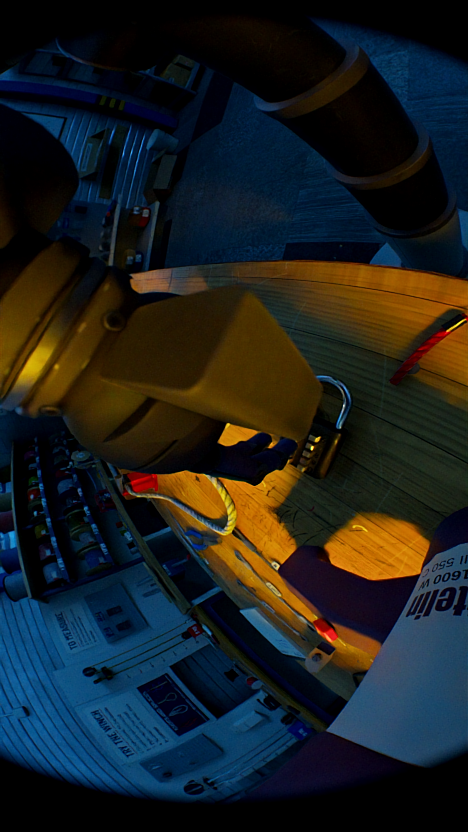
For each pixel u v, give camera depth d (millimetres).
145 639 1110
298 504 209
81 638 997
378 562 148
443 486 109
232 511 291
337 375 154
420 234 236
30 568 1304
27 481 2142
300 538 215
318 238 864
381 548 145
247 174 975
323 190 733
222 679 952
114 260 2087
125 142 1238
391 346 120
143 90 773
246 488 269
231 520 292
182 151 1309
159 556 1817
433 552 86
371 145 104
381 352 126
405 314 108
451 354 96
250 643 1181
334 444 153
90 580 1375
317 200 778
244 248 1209
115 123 1015
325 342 154
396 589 86
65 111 684
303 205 839
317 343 159
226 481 300
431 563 79
